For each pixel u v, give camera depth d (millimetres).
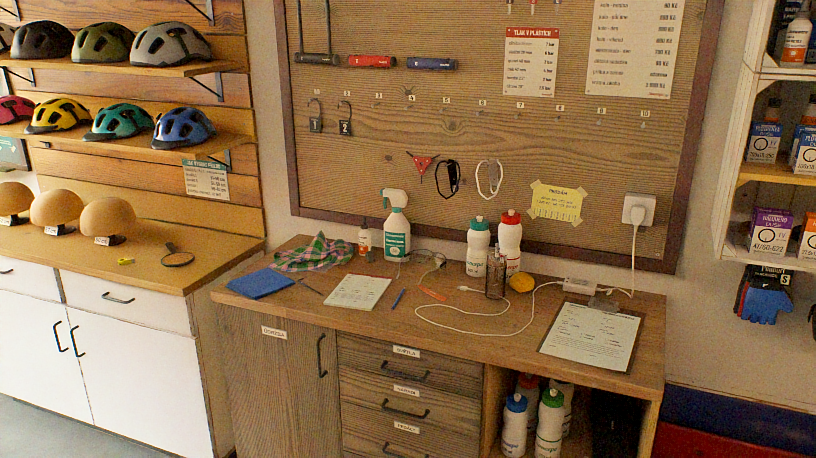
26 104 2393
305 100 2027
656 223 1721
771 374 1767
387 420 1756
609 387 1420
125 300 2091
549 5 1629
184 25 1938
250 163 2215
